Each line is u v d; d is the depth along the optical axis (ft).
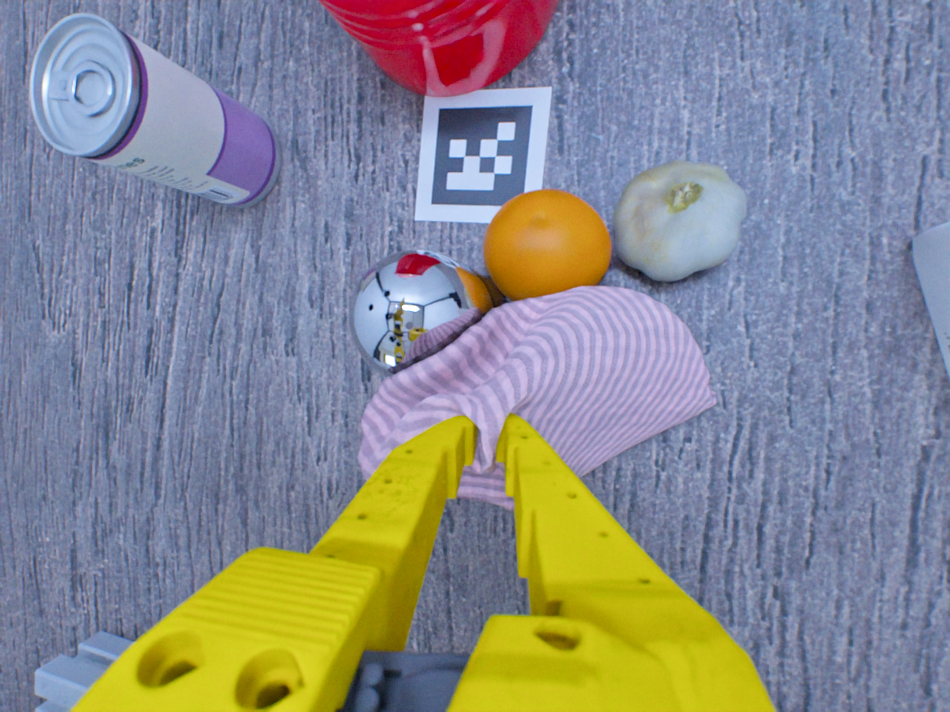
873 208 0.619
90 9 0.967
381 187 0.809
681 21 0.669
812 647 0.664
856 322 0.630
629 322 0.492
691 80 0.670
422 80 0.720
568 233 0.573
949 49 0.589
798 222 0.643
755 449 0.671
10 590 1.127
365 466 0.489
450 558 0.809
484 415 0.355
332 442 0.862
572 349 0.424
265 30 0.856
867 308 0.626
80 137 0.627
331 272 0.844
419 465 0.307
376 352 0.498
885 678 0.642
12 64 1.036
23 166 1.042
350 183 0.825
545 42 0.722
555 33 0.717
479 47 0.651
